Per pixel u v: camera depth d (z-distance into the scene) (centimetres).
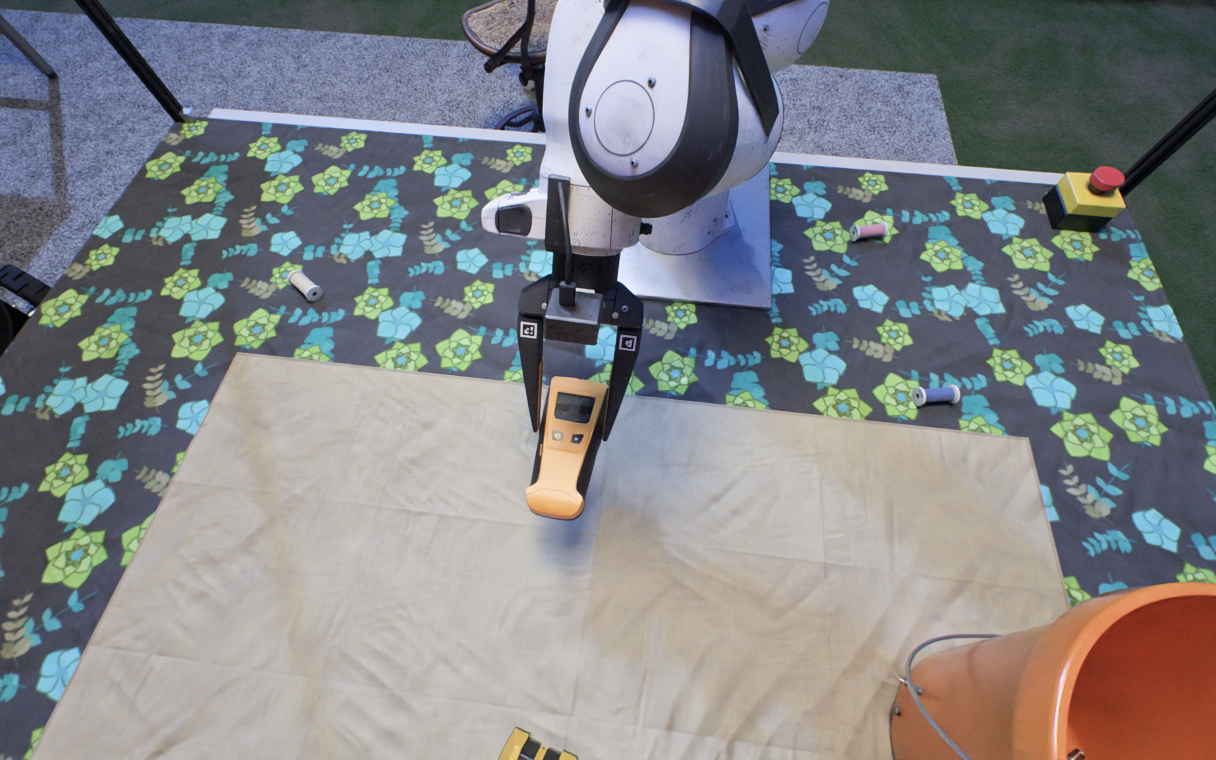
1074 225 81.8
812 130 209.7
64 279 80.2
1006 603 58.4
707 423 68.5
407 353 73.7
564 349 73.8
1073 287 77.9
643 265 79.2
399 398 70.5
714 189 33.1
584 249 42.8
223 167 90.9
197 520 63.4
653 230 78.1
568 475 51.6
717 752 52.5
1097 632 32.1
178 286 79.4
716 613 58.2
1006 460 65.9
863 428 68.0
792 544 61.5
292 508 63.9
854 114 213.8
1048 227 83.2
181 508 64.0
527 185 88.3
